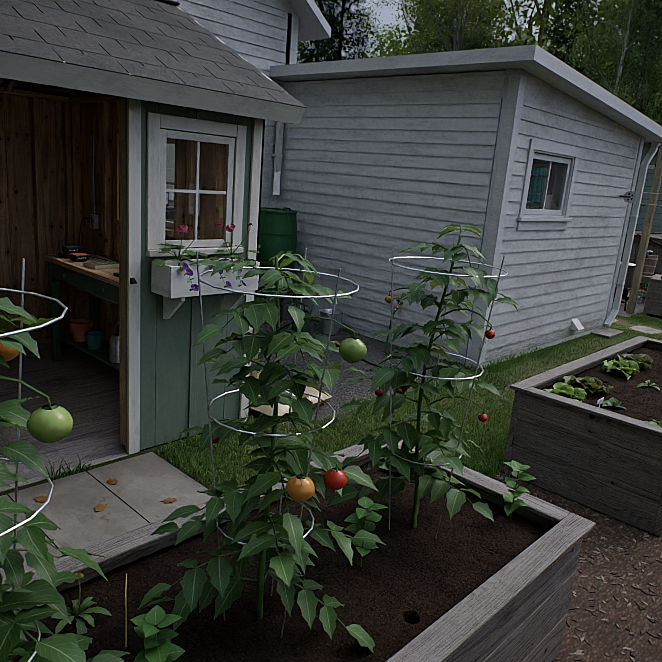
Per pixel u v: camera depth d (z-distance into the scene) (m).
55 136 5.238
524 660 2.025
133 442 3.571
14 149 5.029
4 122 4.937
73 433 3.776
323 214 6.876
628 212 7.653
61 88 5.107
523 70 5.170
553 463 3.517
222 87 3.299
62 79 2.692
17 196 5.127
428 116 5.790
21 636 1.131
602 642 2.391
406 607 1.761
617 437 3.250
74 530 2.809
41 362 4.985
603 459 3.316
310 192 6.984
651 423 3.263
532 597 1.939
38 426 0.869
